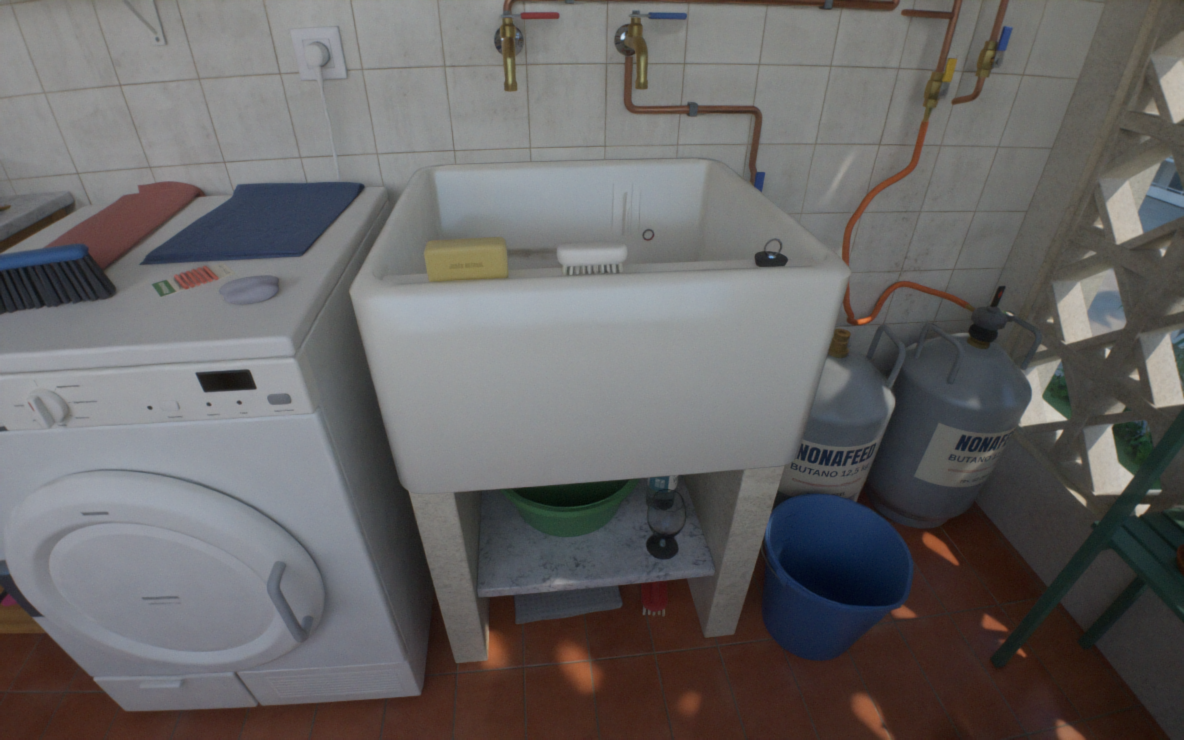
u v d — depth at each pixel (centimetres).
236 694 100.0
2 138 96.2
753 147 112.7
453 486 79.2
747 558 105.2
